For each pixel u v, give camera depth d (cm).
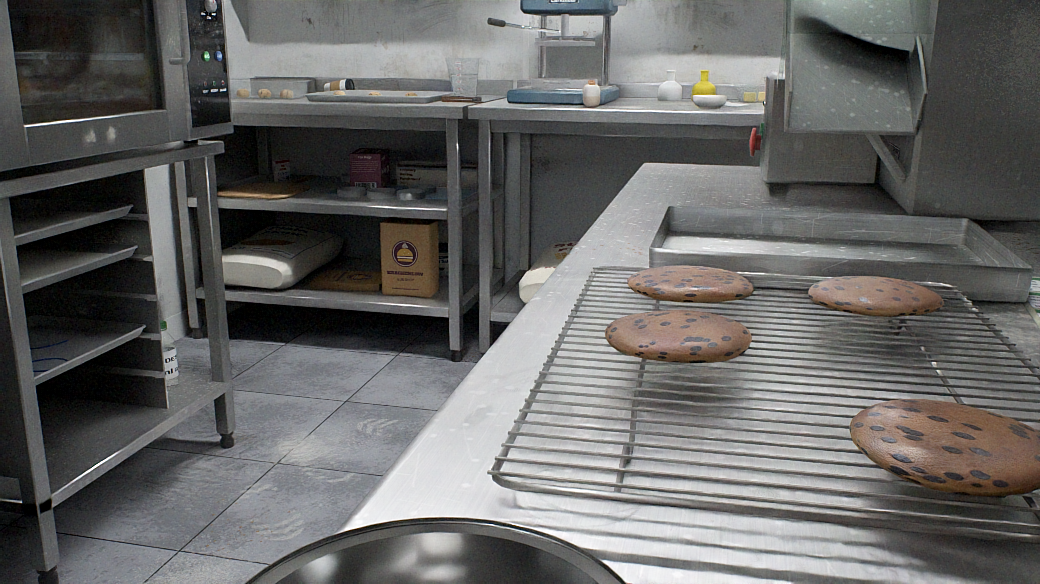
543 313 68.8
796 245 92.1
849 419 49.6
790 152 122.2
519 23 354.2
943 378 51.0
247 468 241.7
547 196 369.0
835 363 58.4
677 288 64.6
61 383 235.6
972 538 37.7
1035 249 91.5
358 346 339.5
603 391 53.4
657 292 64.7
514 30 355.4
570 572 28.1
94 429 217.2
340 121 311.1
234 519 215.8
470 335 352.9
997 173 96.7
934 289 72.7
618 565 35.6
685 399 52.3
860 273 73.7
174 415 226.0
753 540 37.4
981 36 93.8
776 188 129.6
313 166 390.3
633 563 35.7
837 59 105.2
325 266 376.9
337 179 376.8
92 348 213.1
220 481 234.5
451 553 29.8
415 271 329.5
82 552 201.6
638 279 67.1
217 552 201.8
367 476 237.6
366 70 373.9
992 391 53.8
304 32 376.1
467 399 52.1
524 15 352.7
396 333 354.9
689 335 53.4
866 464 39.8
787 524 38.7
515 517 39.2
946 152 97.4
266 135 385.3
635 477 42.8
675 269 68.8
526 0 313.2
